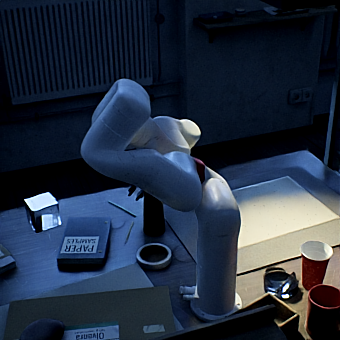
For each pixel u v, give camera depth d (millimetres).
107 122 1173
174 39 3768
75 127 3809
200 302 1384
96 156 1174
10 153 3735
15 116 3634
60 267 1566
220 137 4074
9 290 1489
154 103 3930
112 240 1668
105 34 3492
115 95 1178
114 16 3455
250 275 1519
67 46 3439
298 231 1676
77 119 3788
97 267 1562
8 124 3642
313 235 1657
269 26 3807
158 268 1546
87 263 1570
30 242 1668
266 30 3813
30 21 3308
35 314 1361
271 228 1691
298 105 4182
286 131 4232
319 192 1859
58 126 3765
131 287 1477
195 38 3663
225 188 1307
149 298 1401
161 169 1179
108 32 3487
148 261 1580
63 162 3882
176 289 1478
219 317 1372
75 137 3842
